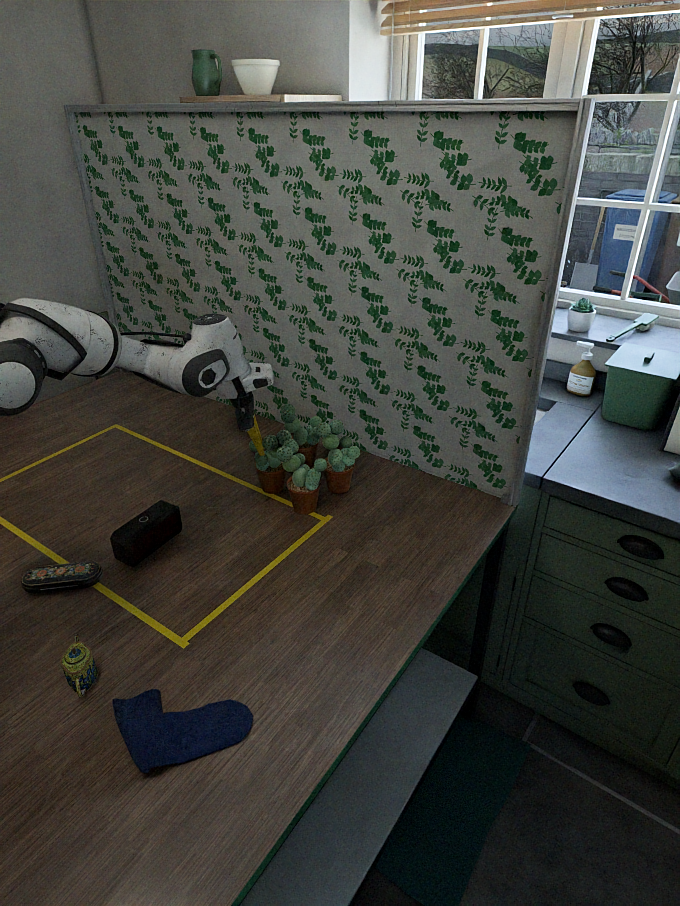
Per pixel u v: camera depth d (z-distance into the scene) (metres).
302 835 1.355
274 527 1.369
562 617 1.605
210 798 0.832
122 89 2.627
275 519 1.396
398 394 1.515
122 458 1.643
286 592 1.185
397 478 1.548
